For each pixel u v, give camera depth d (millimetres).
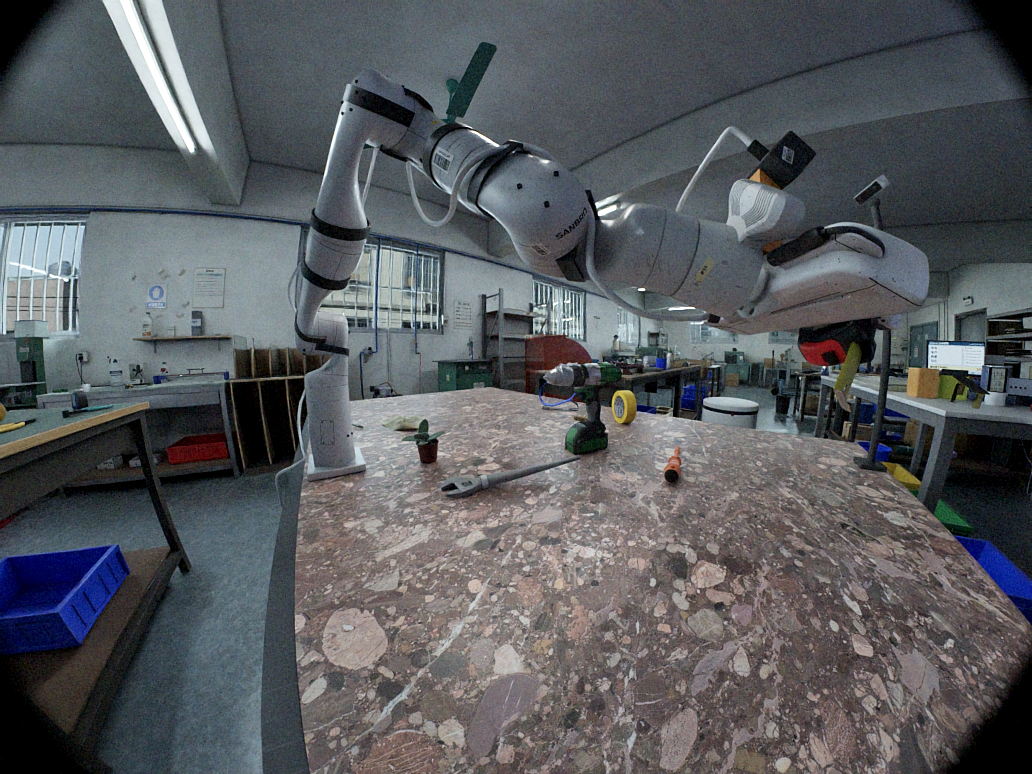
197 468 1215
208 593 527
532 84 1345
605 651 146
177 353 1403
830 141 811
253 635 459
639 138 1765
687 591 191
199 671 274
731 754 52
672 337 9072
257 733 210
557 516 352
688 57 934
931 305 2349
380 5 677
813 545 193
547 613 190
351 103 197
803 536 213
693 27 730
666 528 298
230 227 1588
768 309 148
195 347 1513
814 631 103
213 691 248
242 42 591
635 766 62
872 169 1107
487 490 432
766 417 3085
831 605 116
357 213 304
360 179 2315
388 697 105
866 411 1410
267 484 1426
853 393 731
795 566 176
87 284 773
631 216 158
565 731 89
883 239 64
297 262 2111
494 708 106
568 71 1215
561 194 150
